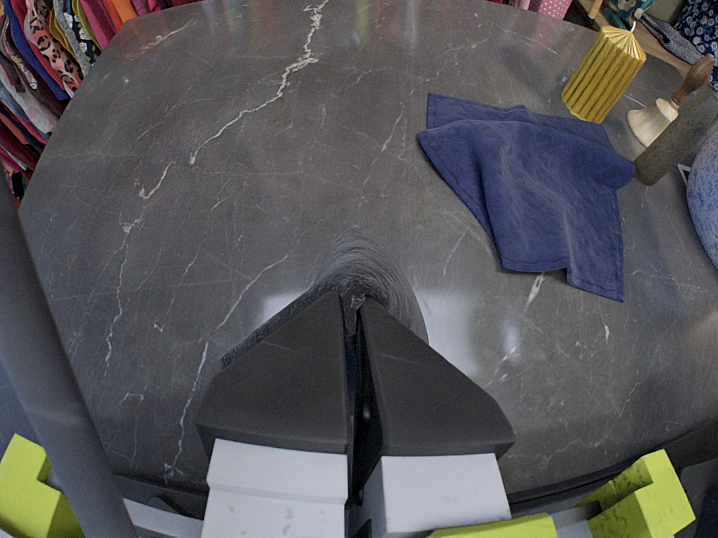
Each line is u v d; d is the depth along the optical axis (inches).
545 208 10.58
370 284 4.19
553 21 17.04
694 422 8.48
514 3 20.76
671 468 2.02
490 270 10.52
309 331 3.23
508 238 10.09
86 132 12.47
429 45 14.61
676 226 11.60
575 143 11.00
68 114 13.05
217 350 9.39
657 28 25.16
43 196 11.19
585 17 24.73
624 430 8.62
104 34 20.17
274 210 11.04
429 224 11.02
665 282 10.58
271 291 10.08
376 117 12.61
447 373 2.91
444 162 11.39
